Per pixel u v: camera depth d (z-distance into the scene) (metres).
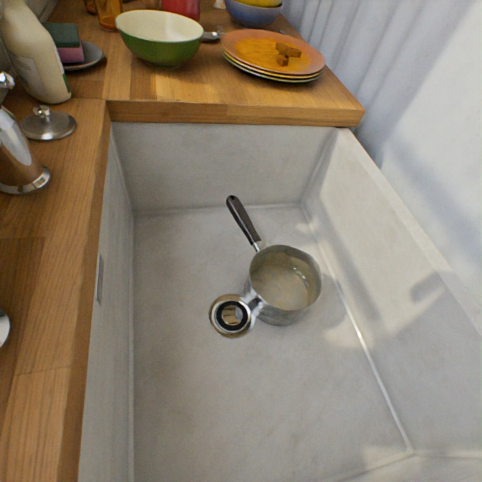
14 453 0.173
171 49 0.464
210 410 0.433
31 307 0.228
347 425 0.450
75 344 0.219
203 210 0.680
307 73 0.532
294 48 0.570
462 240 0.497
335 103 0.544
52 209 0.289
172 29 0.551
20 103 0.388
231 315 0.529
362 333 0.543
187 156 0.554
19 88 0.409
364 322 0.535
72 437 0.196
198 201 0.659
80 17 0.604
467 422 0.353
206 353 0.484
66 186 0.311
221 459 0.399
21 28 0.329
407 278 0.429
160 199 0.627
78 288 0.244
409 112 0.557
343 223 0.577
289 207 0.734
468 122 0.461
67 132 0.359
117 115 0.452
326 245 0.646
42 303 0.231
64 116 0.374
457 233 0.498
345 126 0.571
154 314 0.510
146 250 0.588
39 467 0.171
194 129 0.511
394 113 0.599
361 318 0.543
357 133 0.710
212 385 0.455
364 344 0.537
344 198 0.567
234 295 0.557
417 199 0.562
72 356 0.212
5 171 0.272
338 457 0.422
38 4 0.526
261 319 0.529
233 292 0.562
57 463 0.174
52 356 0.209
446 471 0.319
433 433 0.403
